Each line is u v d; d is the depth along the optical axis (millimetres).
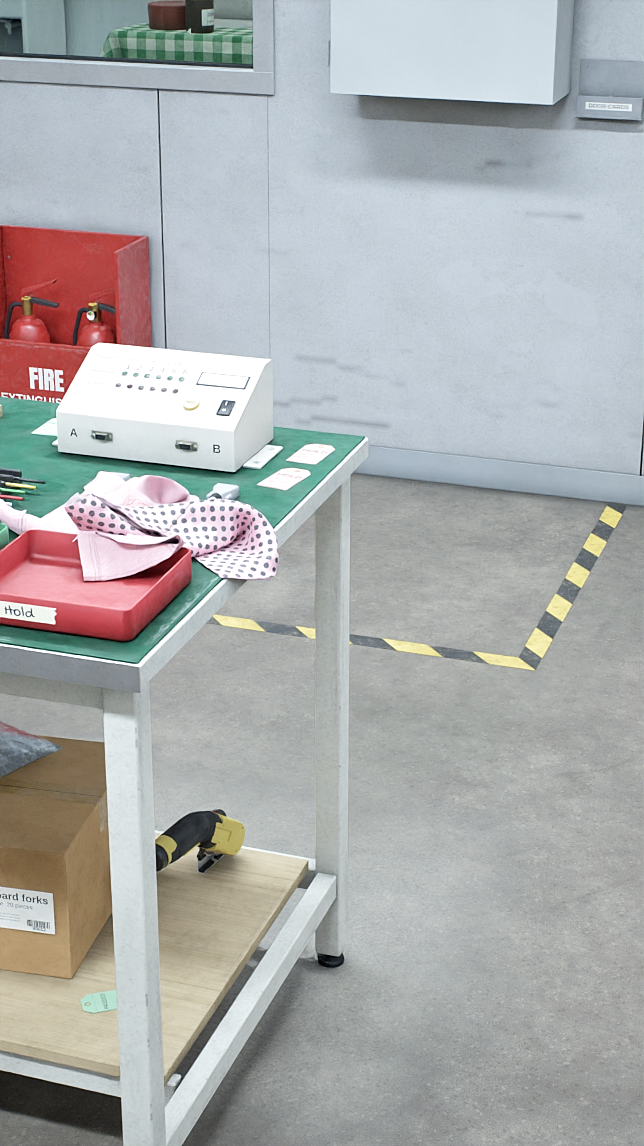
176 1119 2406
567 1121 2664
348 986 2961
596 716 3807
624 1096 2714
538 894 3203
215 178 4965
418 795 3514
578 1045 2823
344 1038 2839
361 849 3338
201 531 2303
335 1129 2649
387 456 5083
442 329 4911
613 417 4845
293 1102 2702
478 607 4305
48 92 5031
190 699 3879
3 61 5033
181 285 5108
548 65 4391
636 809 3466
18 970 2668
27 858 2594
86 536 2246
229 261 5037
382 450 5082
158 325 5173
